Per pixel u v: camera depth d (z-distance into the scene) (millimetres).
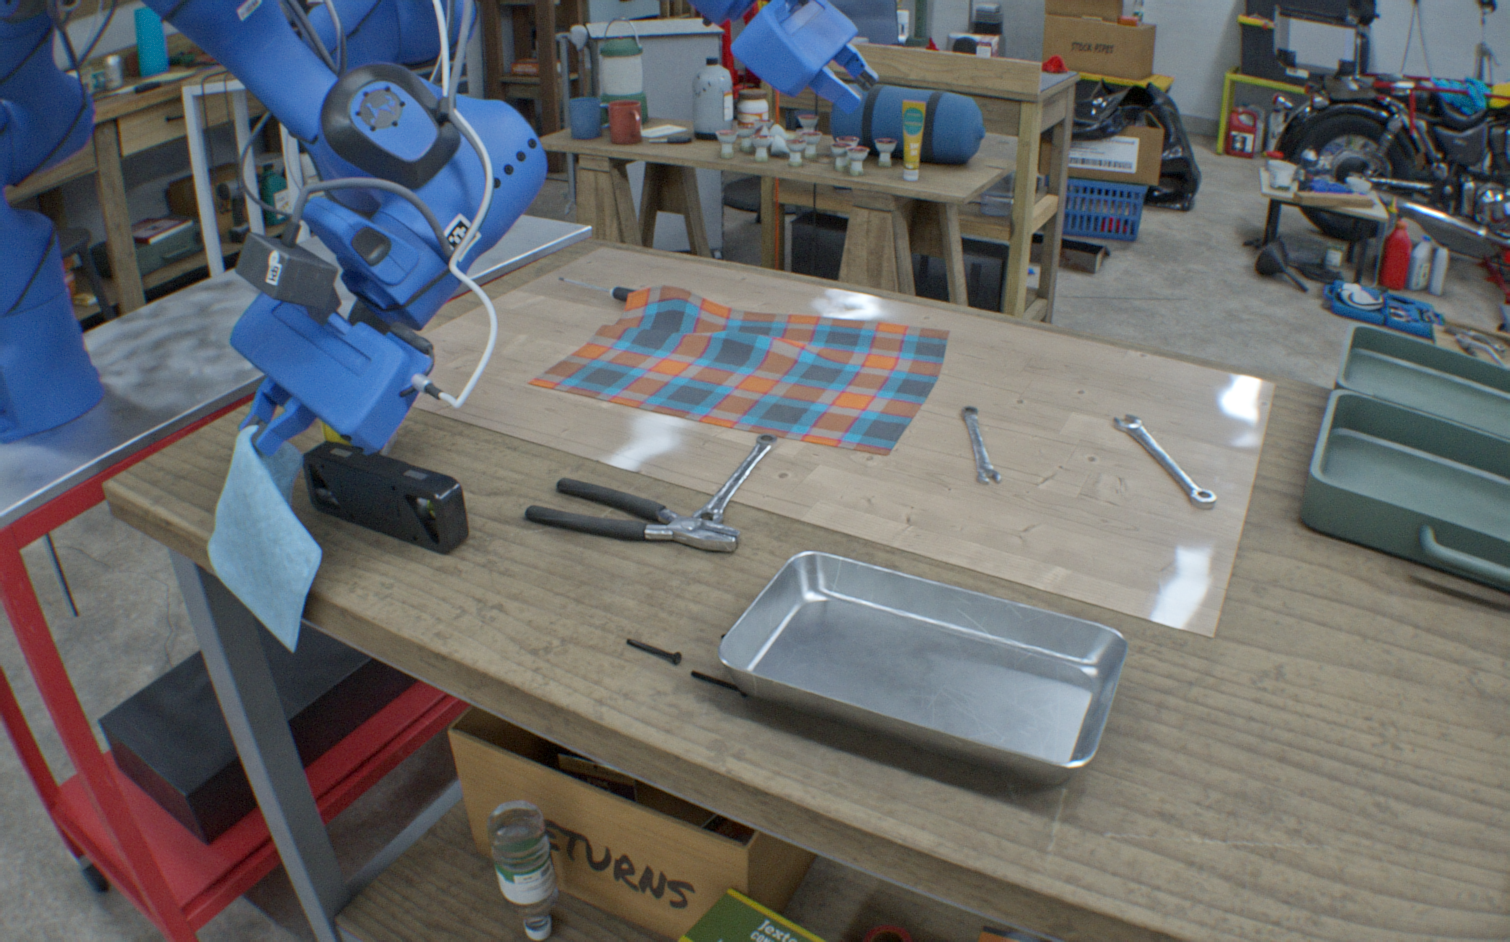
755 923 1095
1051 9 6210
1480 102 3808
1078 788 622
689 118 3675
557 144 2620
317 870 1212
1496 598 764
